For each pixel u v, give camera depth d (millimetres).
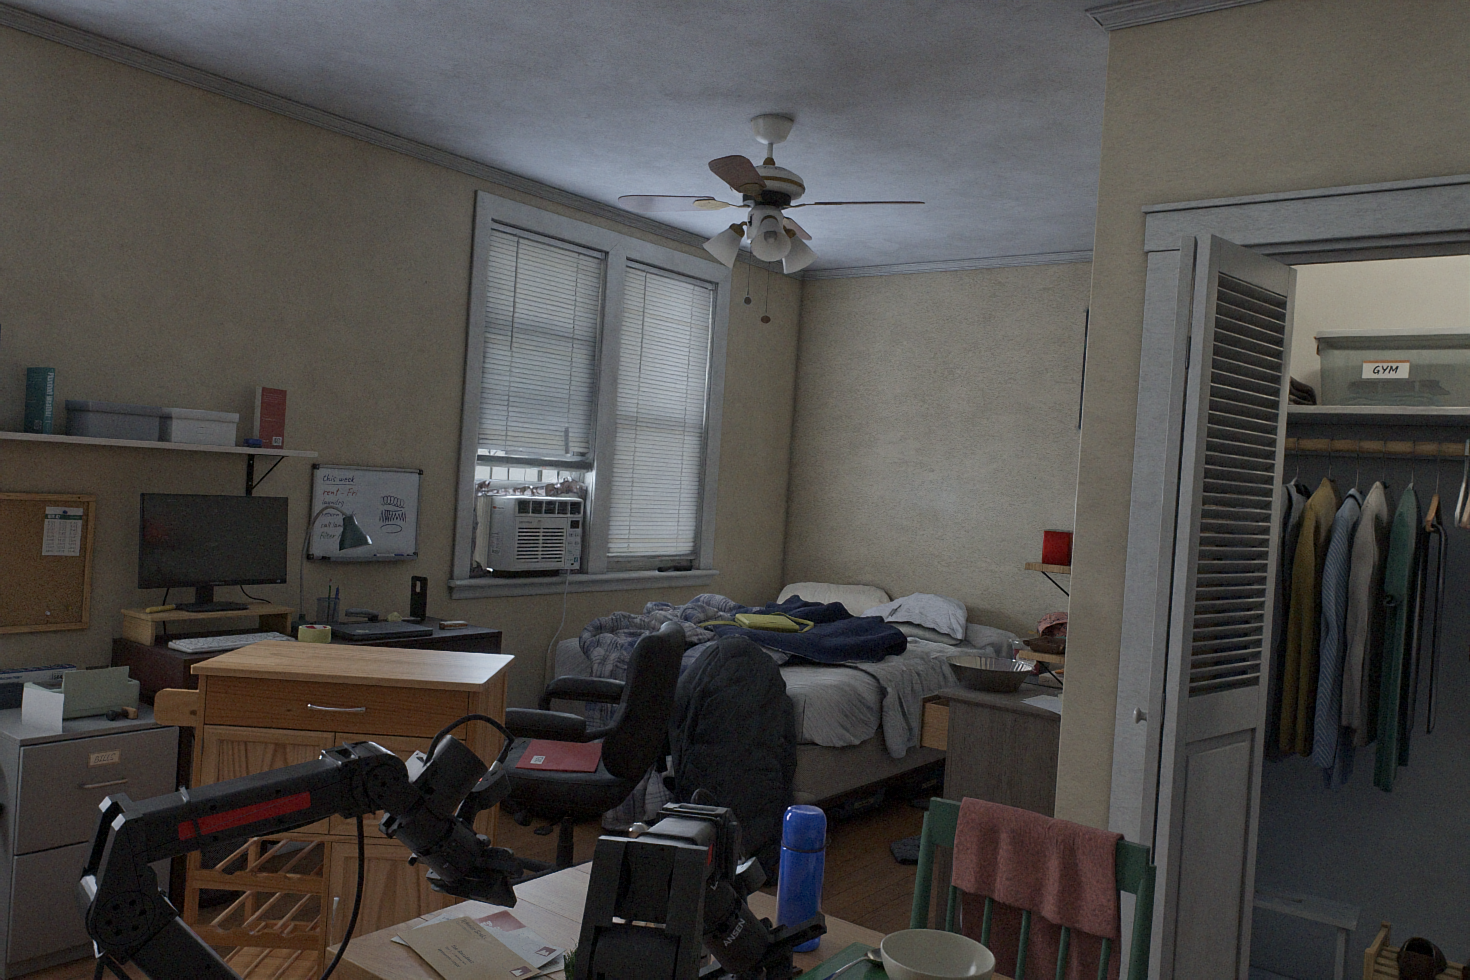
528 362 5011
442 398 4624
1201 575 2372
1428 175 2413
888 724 4582
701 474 5999
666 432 5769
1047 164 4156
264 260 3987
